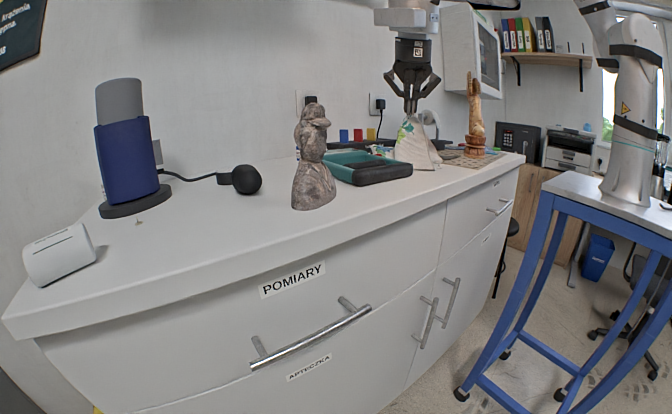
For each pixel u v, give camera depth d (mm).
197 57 479
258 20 533
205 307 207
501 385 674
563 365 503
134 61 387
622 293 821
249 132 624
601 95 1045
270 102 634
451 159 579
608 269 1095
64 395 325
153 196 324
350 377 413
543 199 391
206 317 210
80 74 306
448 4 973
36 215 300
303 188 281
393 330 449
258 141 647
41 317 87
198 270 177
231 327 230
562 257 1271
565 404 357
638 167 223
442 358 887
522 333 708
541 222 402
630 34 137
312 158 289
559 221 562
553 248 589
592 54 916
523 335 697
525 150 1486
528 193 1459
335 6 644
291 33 600
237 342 239
